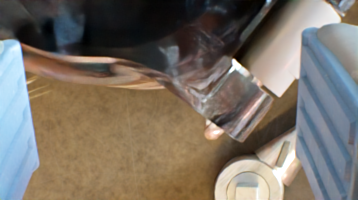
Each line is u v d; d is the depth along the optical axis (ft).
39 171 1.219
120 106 1.187
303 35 0.283
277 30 0.374
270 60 0.373
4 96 0.261
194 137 1.164
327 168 0.248
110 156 1.193
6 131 0.262
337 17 0.374
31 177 1.223
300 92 0.295
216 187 1.097
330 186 0.244
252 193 1.040
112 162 1.192
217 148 1.157
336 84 0.237
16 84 0.288
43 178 1.218
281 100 1.134
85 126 1.200
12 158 0.270
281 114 1.135
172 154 1.172
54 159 1.213
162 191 1.177
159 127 1.175
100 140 1.195
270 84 0.376
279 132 1.136
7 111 0.269
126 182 1.188
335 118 0.233
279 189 1.076
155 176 1.178
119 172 1.190
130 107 1.183
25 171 0.290
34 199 1.223
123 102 1.186
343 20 1.110
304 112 0.293
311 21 0.369
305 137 0.288
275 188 1.077
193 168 1.165
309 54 0.274
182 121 1.167
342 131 0.224
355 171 0.220
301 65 0.290
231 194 1.092
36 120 1.218
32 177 1.222
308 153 0.289
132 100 1.182
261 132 1.142
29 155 0.299
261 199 1.083
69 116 1.205
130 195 1.188
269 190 1.102
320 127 0.258
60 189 1.212
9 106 0.274
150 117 1.177
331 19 0.372
